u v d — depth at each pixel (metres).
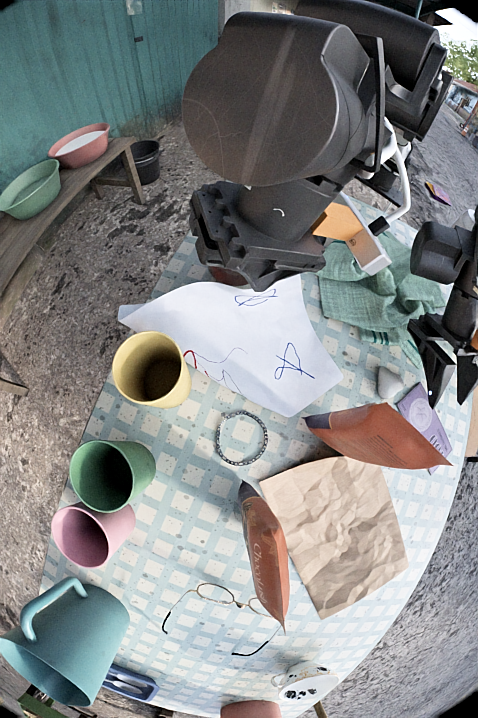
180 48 1.048
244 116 0.055
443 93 0.095
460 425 0.313
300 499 0.288
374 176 0.436
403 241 0.419
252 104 0.051
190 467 0.301
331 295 0.368
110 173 1.427
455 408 0.322
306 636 0.217
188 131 0.068
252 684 0.174
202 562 0.263
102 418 0.316
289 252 0.160
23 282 1.172
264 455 0.307
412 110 0.063
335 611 0.230
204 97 0.055
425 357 0.284
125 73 0.908
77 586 0.196
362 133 0.063
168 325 0.303
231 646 0.213
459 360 0.278
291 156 0.058
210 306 0.313
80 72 0.645
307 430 0.316
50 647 0.084
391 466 0.167
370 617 0.220
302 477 0.294
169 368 0.333
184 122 0.066
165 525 0.278
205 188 0.163
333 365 0.339
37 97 0.562
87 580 0.242
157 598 0.242
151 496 0.289
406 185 0.138
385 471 0.298
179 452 0.307
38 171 0.772
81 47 0.467
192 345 0.307
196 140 0.070
